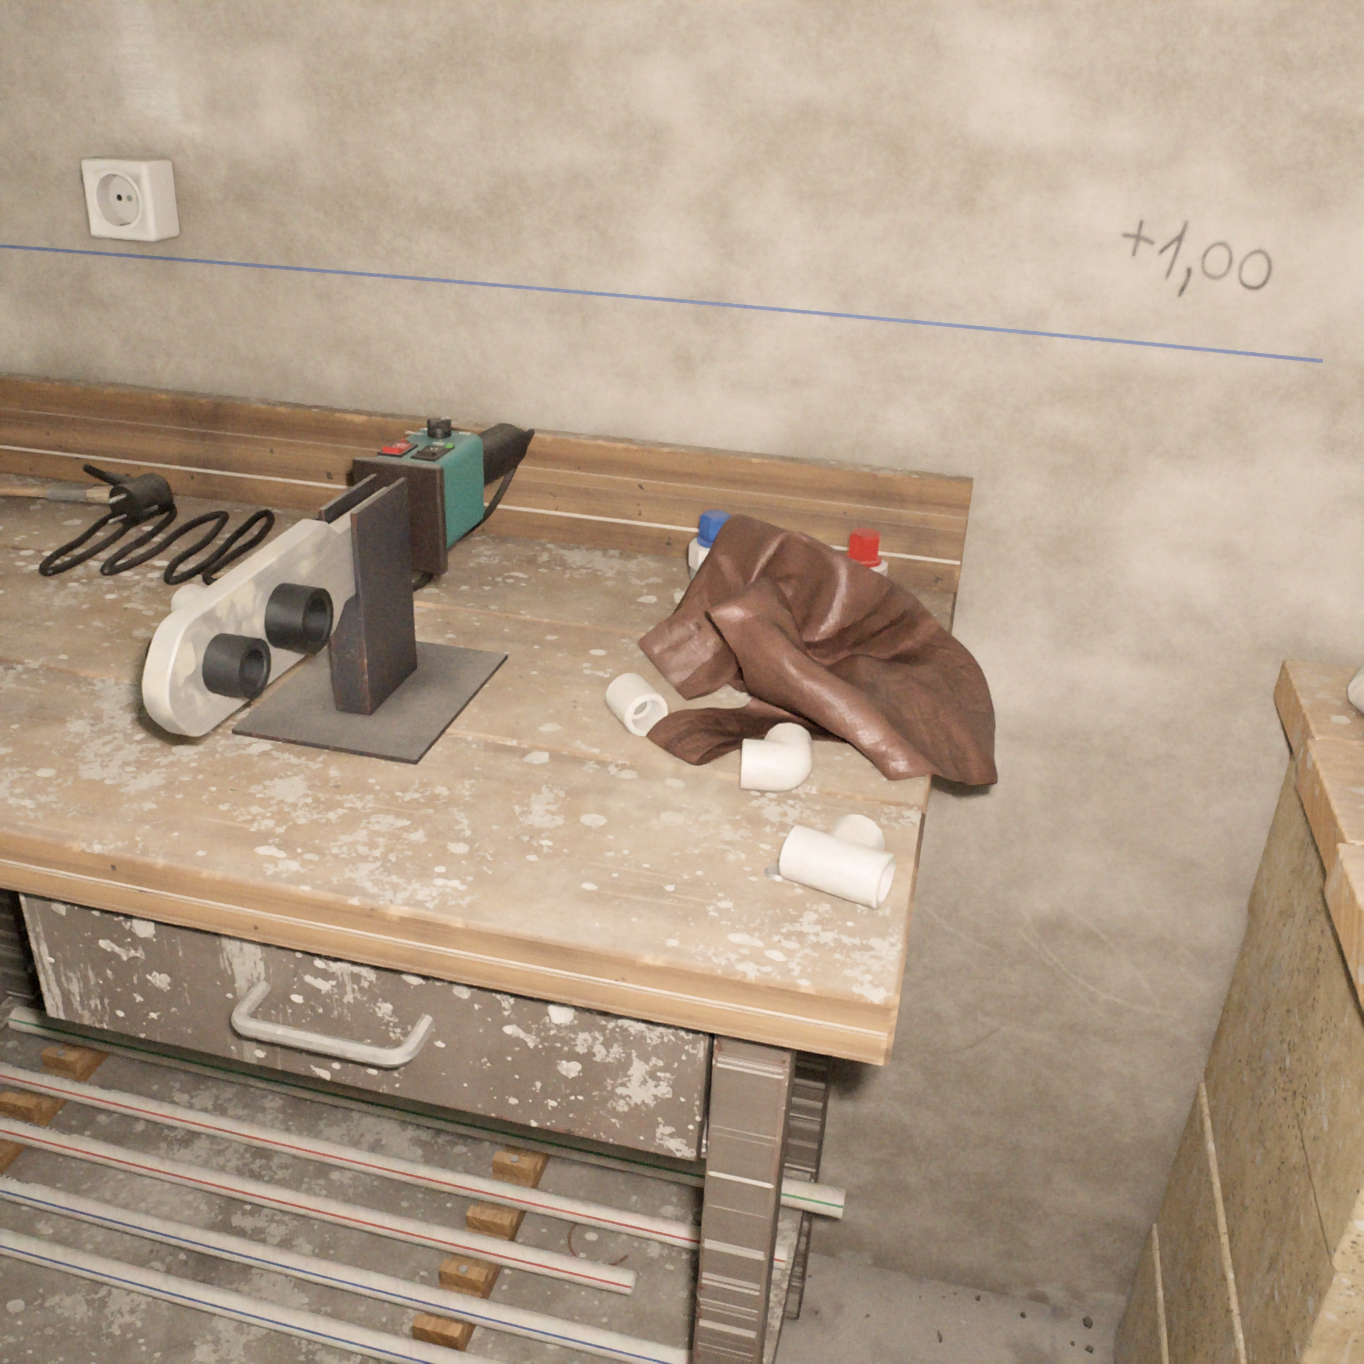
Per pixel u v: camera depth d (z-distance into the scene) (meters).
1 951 1.384
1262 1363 0.860
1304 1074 0.852
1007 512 1.014
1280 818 1.004
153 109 1.036
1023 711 1.082
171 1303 1.078
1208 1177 1.066
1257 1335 0.881
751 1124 0.691
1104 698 1.060
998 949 1.189
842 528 1.020
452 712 0.805
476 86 0.969
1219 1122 1.070
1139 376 0.947
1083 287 0.930
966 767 0.814
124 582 0.974
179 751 0.757
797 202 0.951
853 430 1.015
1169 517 0.985
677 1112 0.700
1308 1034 0.856
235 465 1.125
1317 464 0.943
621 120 0.956
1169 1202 1.190
